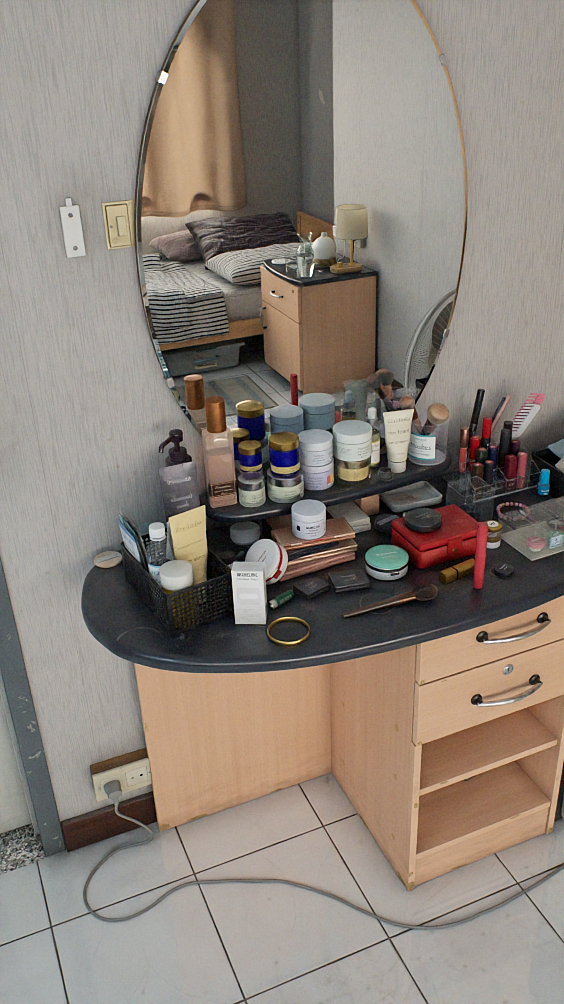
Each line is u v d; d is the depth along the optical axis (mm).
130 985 1670
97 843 1960
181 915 1796
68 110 1314
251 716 1933
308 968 1687
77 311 1448
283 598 1479
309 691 1969
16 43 1251
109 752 1881
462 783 1940
